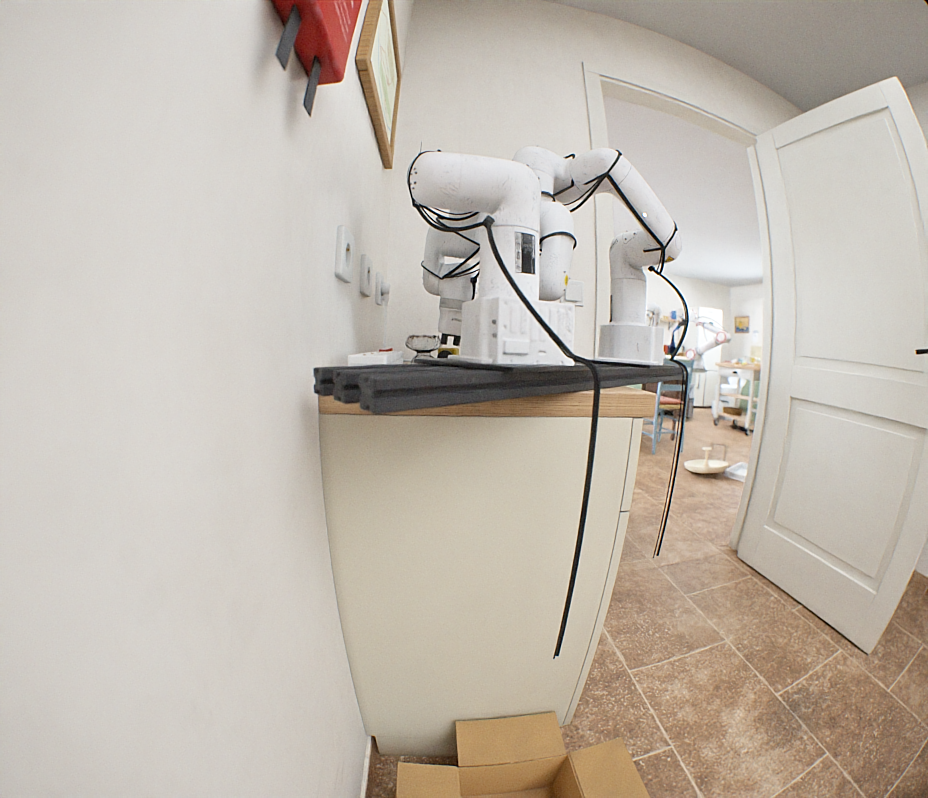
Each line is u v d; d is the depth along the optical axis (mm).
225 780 132
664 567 1413
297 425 399
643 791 354
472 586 535
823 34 441
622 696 772
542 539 530
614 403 505
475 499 512
